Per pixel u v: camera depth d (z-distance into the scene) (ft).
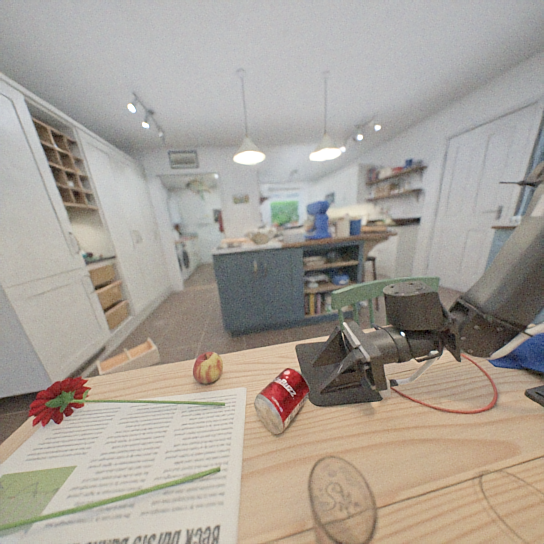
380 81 6.111
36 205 4.167
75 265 4.931
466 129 7.206
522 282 0.748
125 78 5.139
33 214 4.082
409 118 8.686
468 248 7.655
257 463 0.897
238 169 10.272
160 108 6.492
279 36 4.354
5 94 3.812
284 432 1.020
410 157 9.755
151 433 1.059
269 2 3.670
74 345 4.653
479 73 6.140
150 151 9.422
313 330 6.202
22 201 3.901
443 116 8.067
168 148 9.507
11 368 3.806
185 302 9.636
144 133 7.996
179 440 1.010
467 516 0.690
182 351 5.704
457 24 4.438
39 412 1.110
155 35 4.096
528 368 1.281
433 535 0.656
